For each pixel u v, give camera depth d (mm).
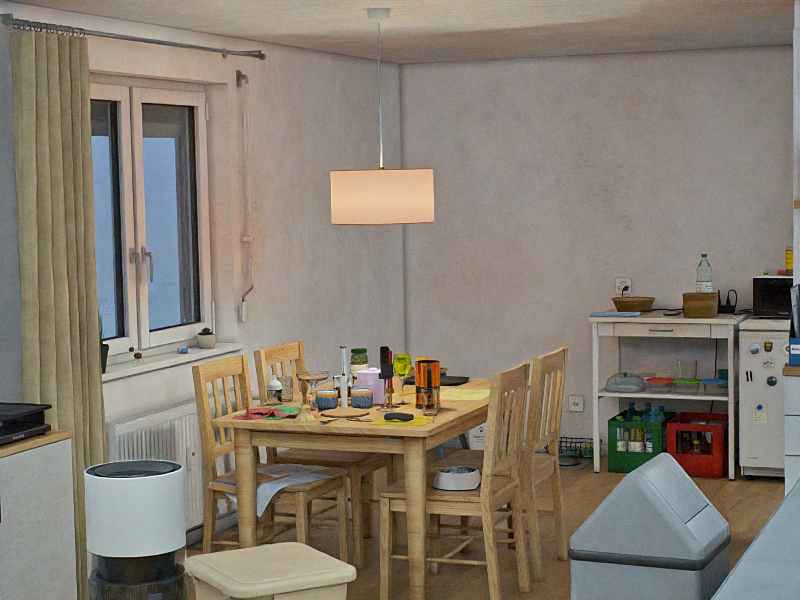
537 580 6278
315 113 8241
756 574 3198
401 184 6125
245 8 6137
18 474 5093
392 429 5625
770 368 8061
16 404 5360
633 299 8797
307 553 4646
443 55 8745
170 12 6226
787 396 5893
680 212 8779
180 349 6998
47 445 5243
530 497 6260
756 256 8639
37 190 5580
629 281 8914
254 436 5959
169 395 6863
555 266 9083
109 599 3678
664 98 8761
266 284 7729
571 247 9037
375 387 6221
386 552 5912
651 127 8802
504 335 9236
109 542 3665
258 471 6346
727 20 7036
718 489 8019
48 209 5580
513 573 6417
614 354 8909
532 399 6223
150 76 6761
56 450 5292
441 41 7829
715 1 6232
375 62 8992
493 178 9182
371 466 6686
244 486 5973
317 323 8292
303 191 8114
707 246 8737
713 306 8261
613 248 8943
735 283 8695
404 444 5702
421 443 5696
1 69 5714
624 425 8485
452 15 6568
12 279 5790
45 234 5587
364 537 7107
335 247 8498
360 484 6559
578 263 9029
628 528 4163
